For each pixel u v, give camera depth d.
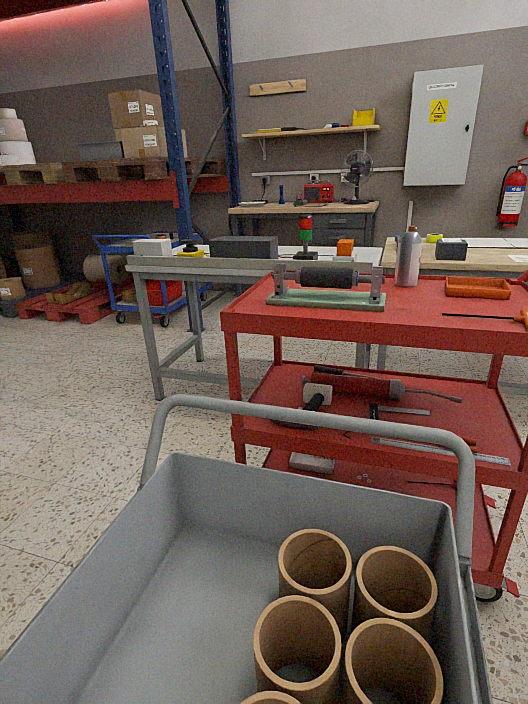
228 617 0.532
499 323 0.857
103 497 1.588
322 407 1.200
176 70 3.550
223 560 0.610
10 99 4.154
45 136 4.207
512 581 1.127
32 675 0.385
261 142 3.581
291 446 1.070
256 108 3.480
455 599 0.404
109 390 2.388
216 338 3.078
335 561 0.509
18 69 3.994
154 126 2.696
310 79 3.268
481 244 2.028
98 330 3.340
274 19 3.175
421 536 0.530
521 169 3.088
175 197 2.811
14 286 3.783
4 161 3.680
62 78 3.895
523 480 0.904
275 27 3.195
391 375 1.367
